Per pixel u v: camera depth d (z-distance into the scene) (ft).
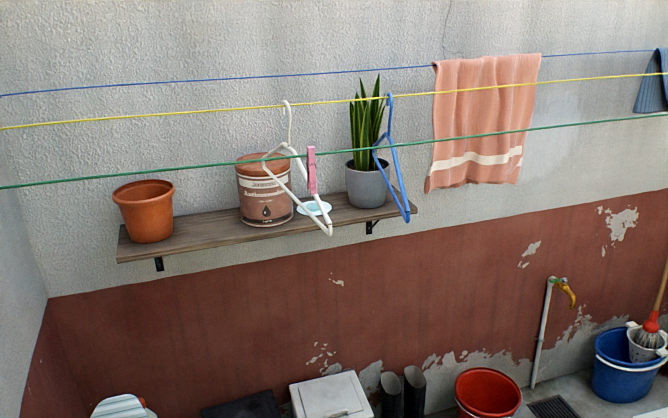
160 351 6.113
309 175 2.464
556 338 8.322
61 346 5.623
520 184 6.825
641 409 7.994
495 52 5.931
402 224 6.488
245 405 6.484
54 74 4.621
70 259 5.342
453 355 7.731
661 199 7.815
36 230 5.116
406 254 6.697
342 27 5.268
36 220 5.078
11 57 4.444
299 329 6.632
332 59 5.366
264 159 2.379
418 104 5.885
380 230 6.419
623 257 8.056
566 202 7.210
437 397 7.989
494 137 5.030
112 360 5.960
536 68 4.900
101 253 5.421
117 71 4.782
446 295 7.205
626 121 6.969
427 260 6.848
